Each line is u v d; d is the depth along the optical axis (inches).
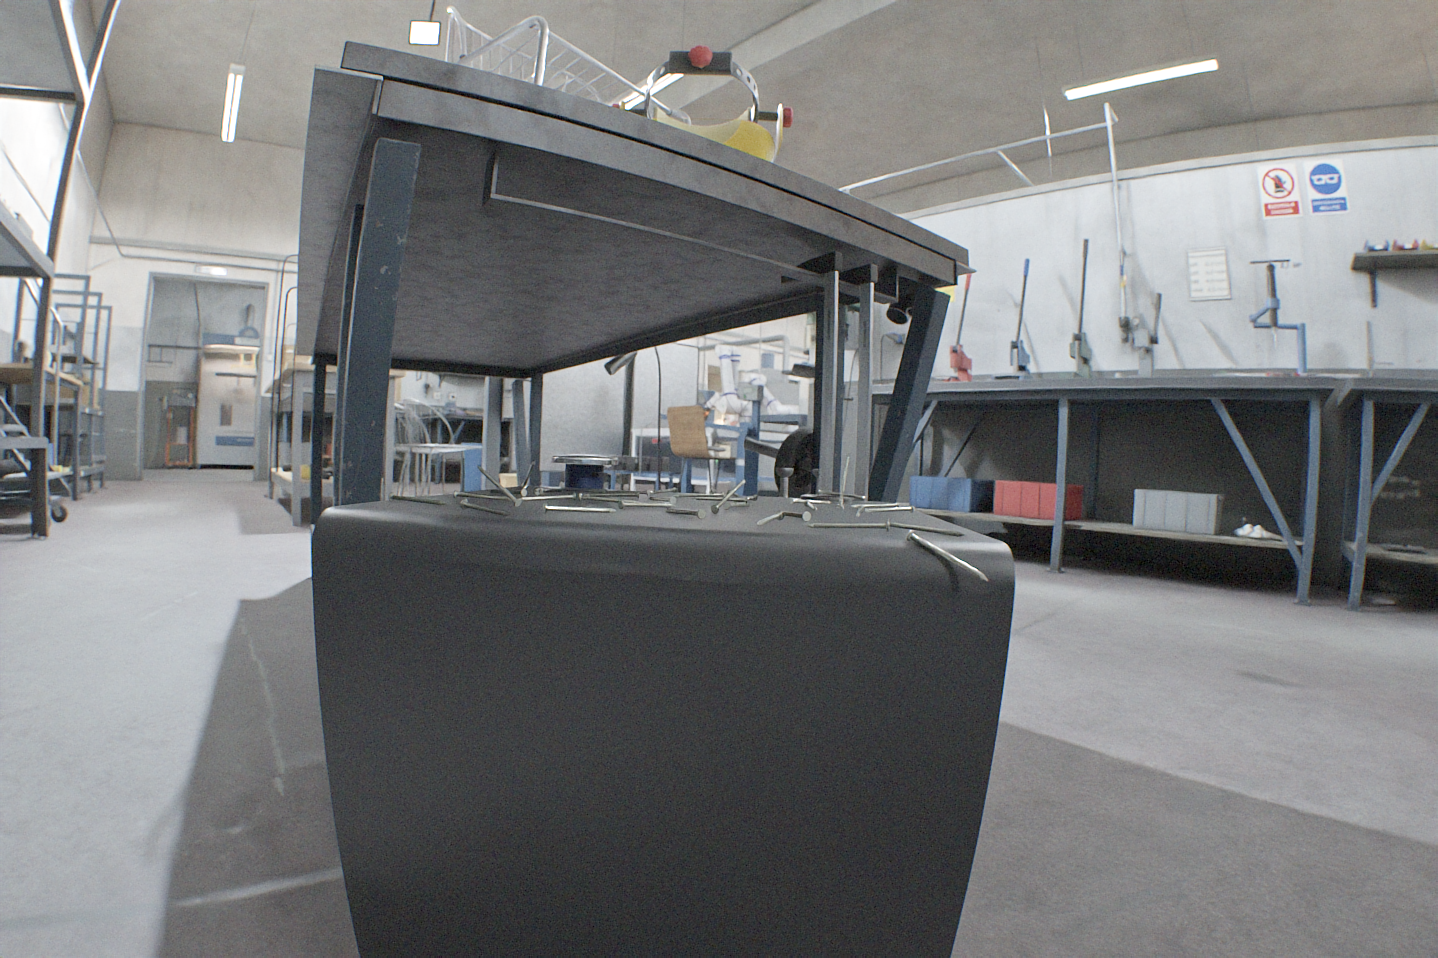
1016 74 191.37
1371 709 34.10
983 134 239.33
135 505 138.60
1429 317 68.74
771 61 185.09
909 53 190.27
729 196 27.39
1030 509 112.93
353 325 20.98
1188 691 43.49
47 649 37.70
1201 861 21.88
